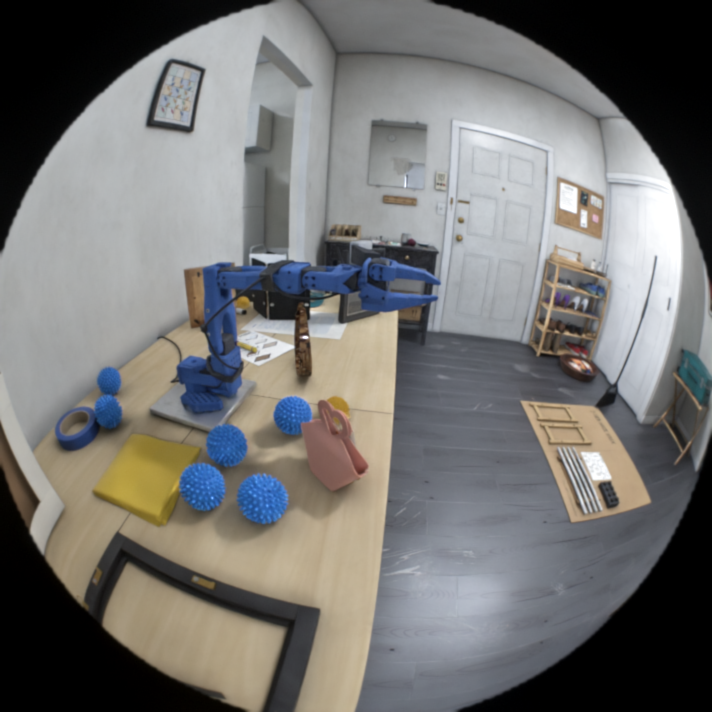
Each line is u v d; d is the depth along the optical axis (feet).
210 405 1.709
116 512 1.025
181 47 1.270
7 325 0.886
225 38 1.842
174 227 2.697
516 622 2.296
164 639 0.552
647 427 5.457
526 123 6.583
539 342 9.255
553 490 4.241
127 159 1.709
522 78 5.493
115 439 1.449
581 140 6.233
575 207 7.474
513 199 7.925
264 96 7.318
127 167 1.754
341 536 1.140
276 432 1.697
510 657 1.786
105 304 1.971
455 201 8.306
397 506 4.172
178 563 0.904
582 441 5.215
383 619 2.613
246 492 1.103
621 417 5.971
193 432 1.620
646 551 2.277
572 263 7.619
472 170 7.764
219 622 0.718
